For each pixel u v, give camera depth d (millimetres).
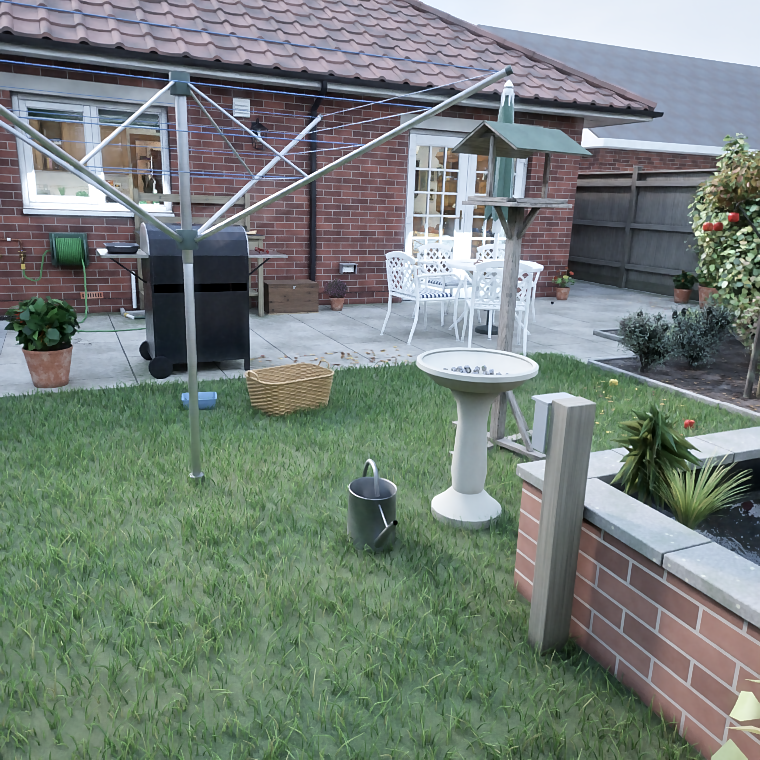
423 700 1824
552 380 5084
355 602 2245
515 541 2685
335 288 7757
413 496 3051
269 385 3980
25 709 1755
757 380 5237
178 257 4683
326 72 7233
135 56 6365
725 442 2546
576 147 3319
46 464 3227
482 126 3160
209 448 3388
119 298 7217
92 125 6817
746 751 1577
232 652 1984
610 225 11092
